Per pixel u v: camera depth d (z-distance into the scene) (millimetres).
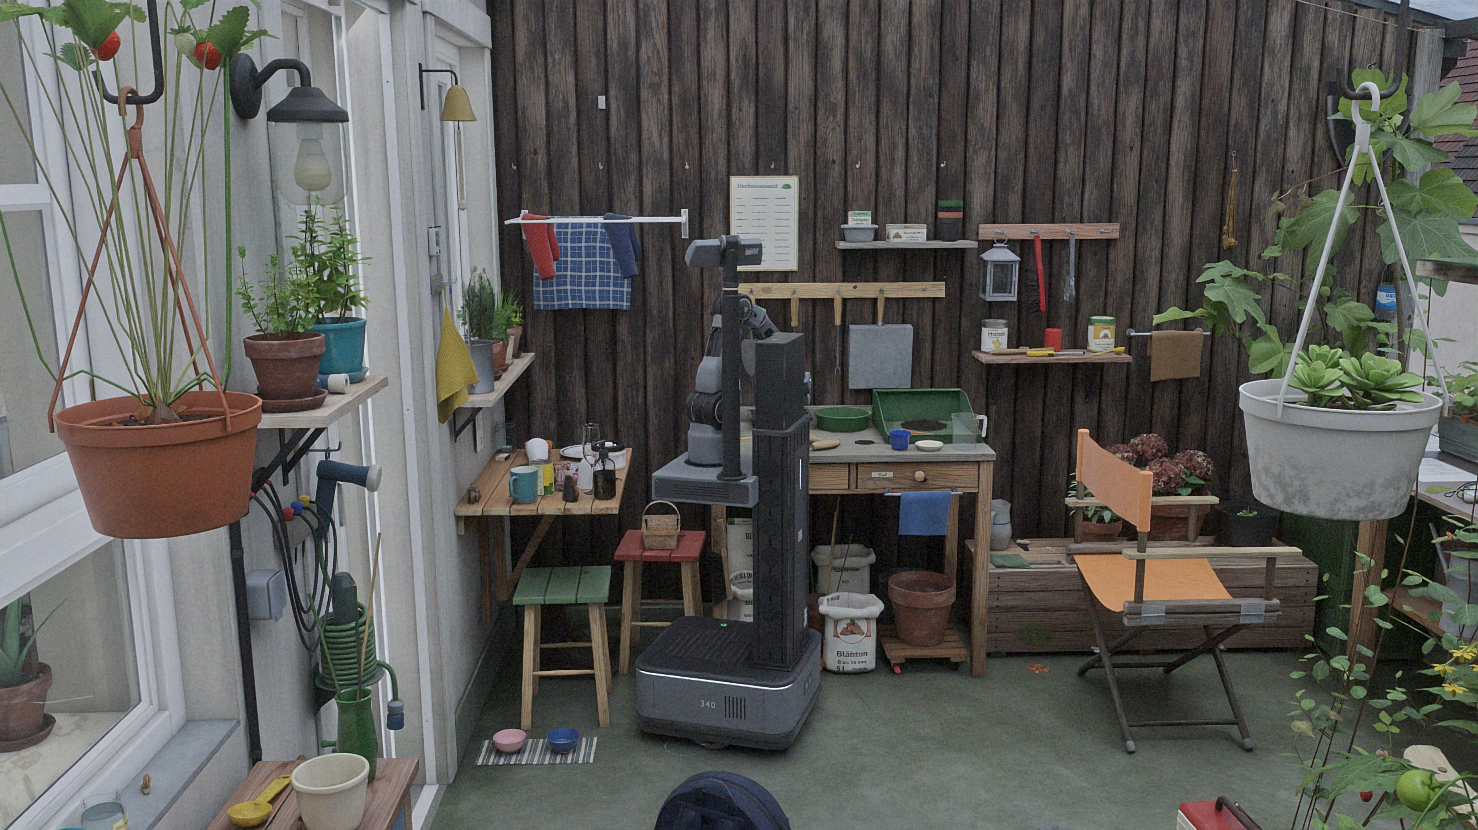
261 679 1984
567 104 4237
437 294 3351
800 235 4356
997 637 4248
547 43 4199
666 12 4192
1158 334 4402
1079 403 4518
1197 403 4533
